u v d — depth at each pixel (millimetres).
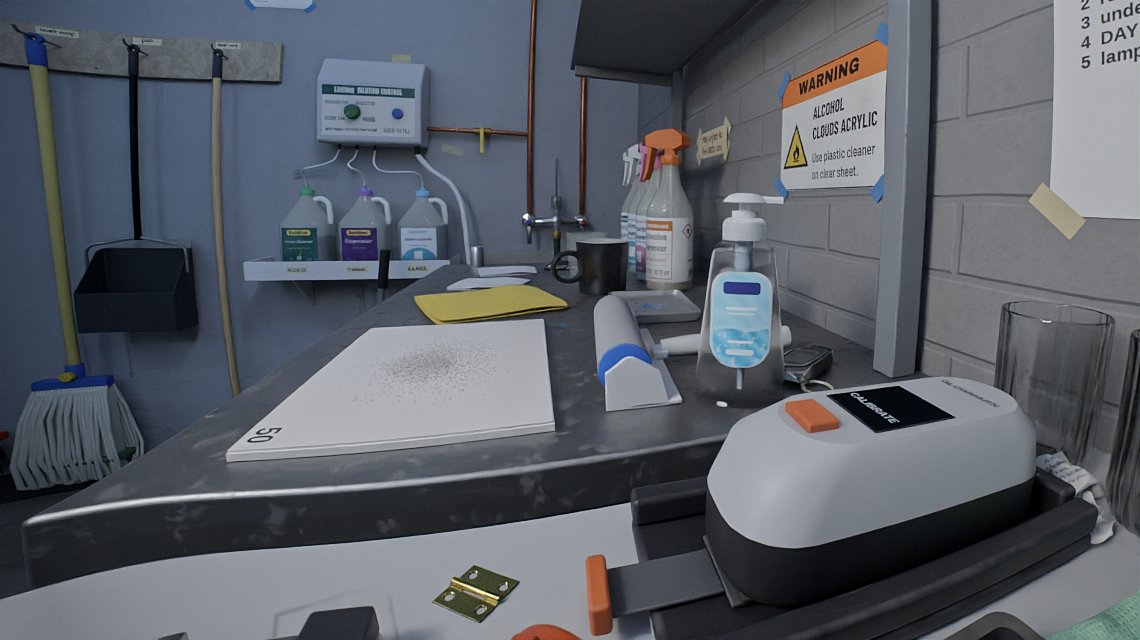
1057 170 312
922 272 441
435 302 619
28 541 160
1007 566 160
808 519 145
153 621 122
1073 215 302
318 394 305
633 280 927
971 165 386
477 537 193
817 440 160
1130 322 266
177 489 185
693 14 779
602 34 877
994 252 365
